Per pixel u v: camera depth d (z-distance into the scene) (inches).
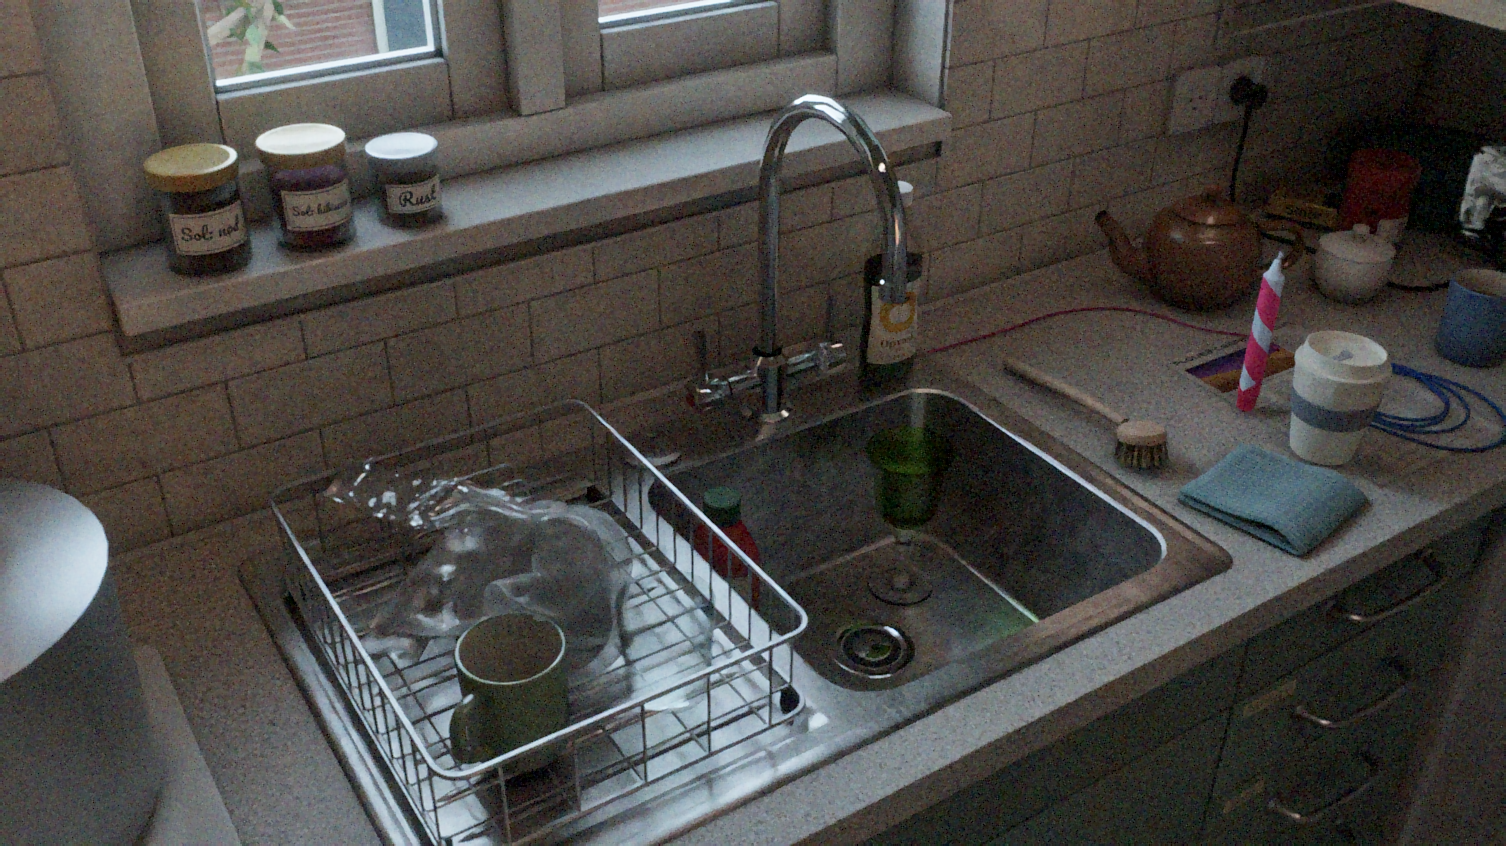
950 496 63.16
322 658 46.57
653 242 57.85
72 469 48.53
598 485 53.96
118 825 37.99
